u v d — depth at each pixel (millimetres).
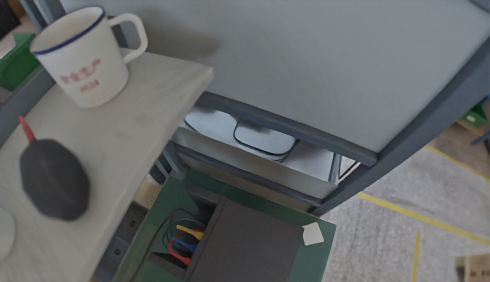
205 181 716
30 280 113
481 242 1289
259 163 604
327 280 1216
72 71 155
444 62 183
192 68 239
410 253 1289
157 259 361
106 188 162
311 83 307
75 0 305
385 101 272
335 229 650
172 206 666
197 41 318
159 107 208
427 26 164
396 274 1216
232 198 692
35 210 144
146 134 191
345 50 239
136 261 567
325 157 715
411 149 293
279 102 371
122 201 162
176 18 290
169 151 593
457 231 1357
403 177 1615
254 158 590
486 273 912
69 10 334
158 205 663
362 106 300
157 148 192
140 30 194
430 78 209
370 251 1309
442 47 172
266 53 293
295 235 400
